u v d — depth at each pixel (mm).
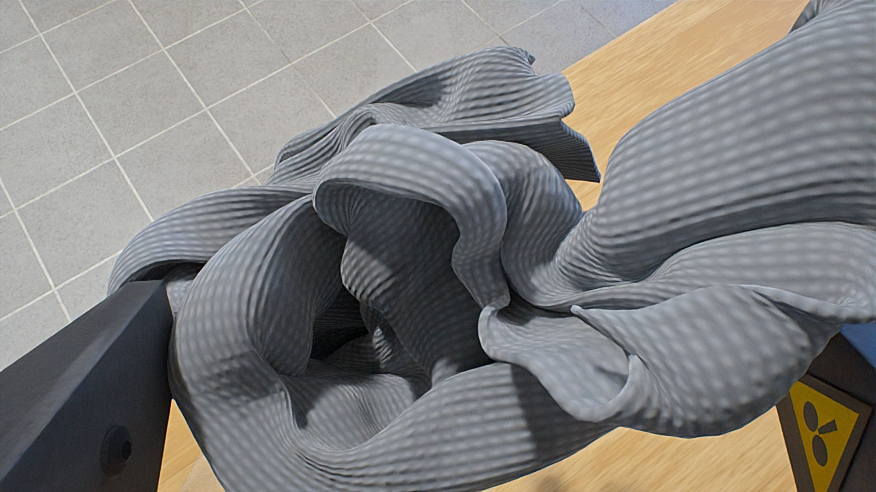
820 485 79
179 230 115
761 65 73
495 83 92
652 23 335
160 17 1540
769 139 69
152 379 90
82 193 1325
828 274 63
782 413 88
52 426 69
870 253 62
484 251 88
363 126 108
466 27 1516
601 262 82
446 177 76
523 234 88
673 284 71
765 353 57
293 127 1393
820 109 67
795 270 65
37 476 66
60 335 83
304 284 101
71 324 86
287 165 118
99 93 1440
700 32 332
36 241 1277
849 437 72
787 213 70
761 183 69
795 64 70
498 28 1514
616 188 81
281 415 93
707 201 73
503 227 85
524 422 91
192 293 94
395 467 86
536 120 86
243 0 1562
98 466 77
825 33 69
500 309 92
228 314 88
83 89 1446
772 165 69
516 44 1491
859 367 70
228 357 90
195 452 242
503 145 86
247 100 1427
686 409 59
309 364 116
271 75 1458
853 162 65
